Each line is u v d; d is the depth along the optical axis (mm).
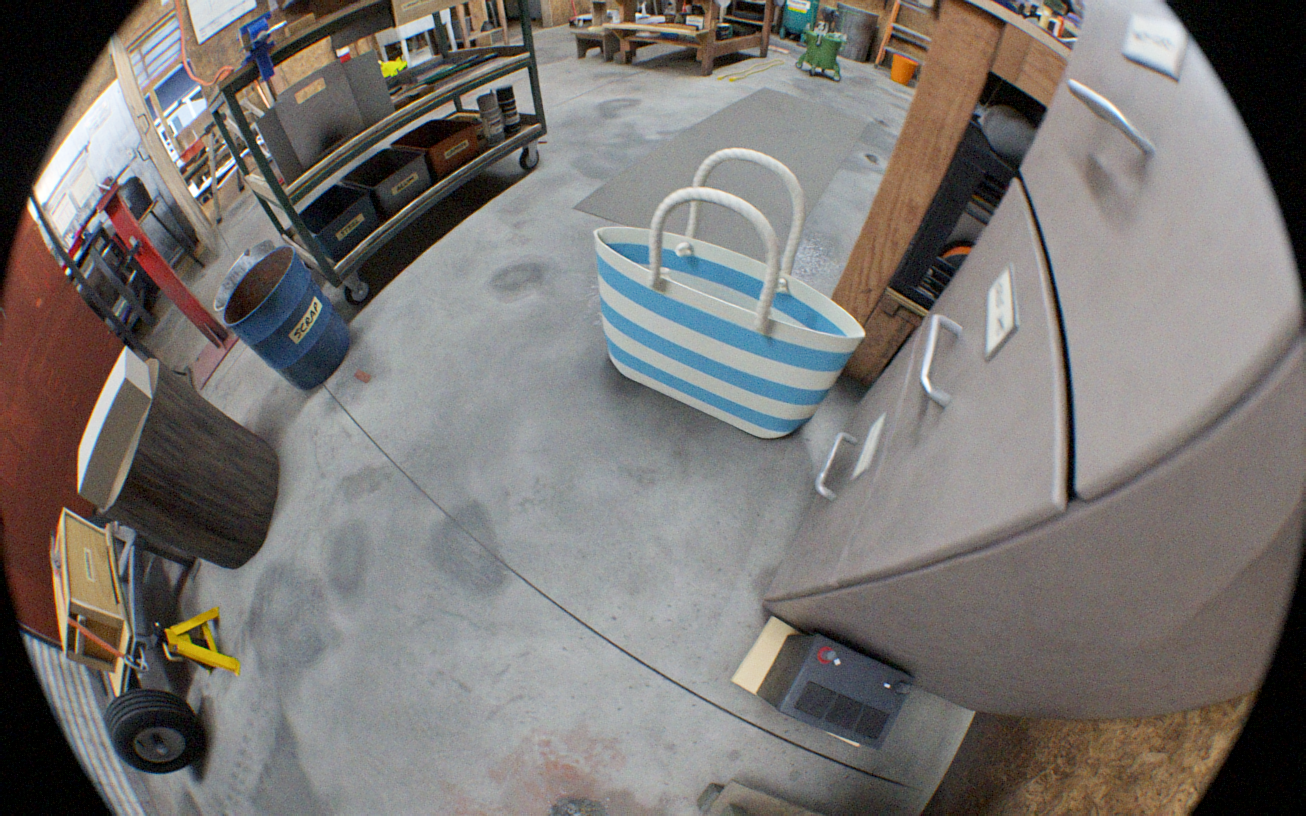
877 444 512
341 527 751
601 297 779
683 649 668
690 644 672
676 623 690
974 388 280
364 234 943
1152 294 79
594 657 661
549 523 774
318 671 594
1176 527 69
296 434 856
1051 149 200
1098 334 125
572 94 1813
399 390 913
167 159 866
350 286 976
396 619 671
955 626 289
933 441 325
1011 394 213
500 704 611
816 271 1097
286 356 779
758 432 837
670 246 686
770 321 578
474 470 822
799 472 821
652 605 706
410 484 804
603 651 666
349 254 901
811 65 2125
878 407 609
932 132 402
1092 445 113
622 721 606
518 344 969
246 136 428
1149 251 79
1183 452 58
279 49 342
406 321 1018
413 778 515
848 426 787
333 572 703
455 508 783
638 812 519
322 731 528
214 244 1410
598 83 1905
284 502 768
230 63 371
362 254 939
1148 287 82
